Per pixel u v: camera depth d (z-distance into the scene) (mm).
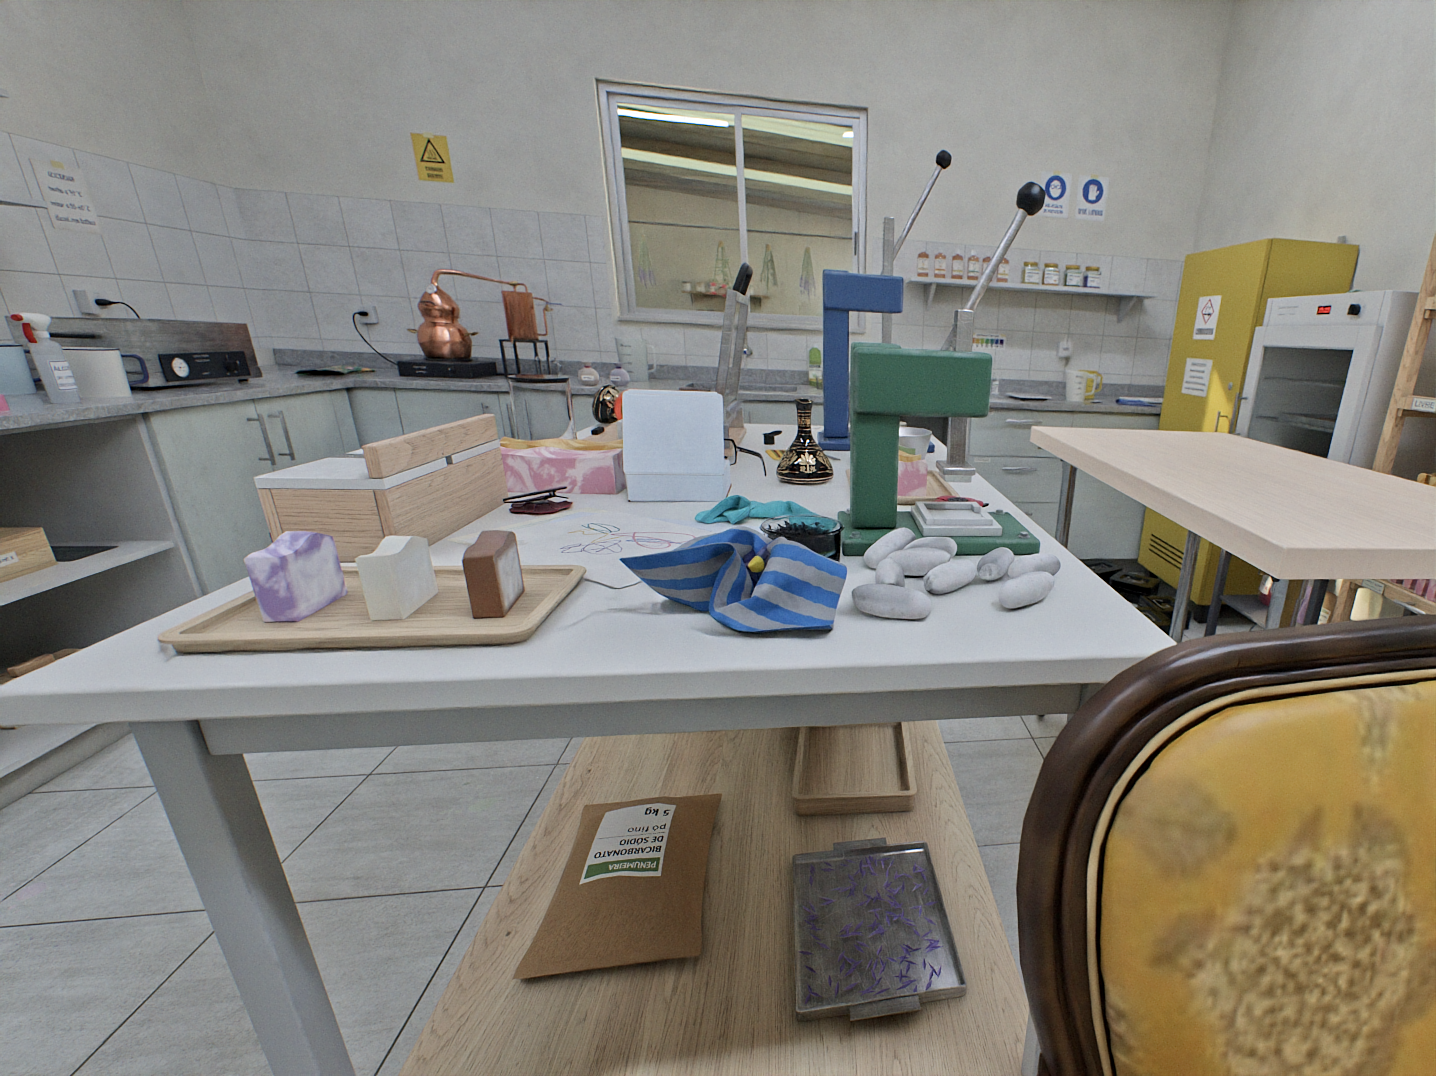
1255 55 3176
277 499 728
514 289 3083
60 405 1715
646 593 720
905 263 3496
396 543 626
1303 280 2588
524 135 3055
